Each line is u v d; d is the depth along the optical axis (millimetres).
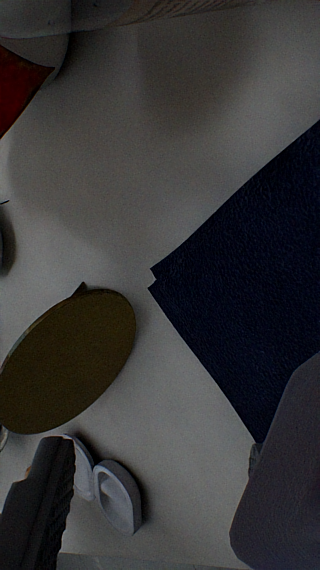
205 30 287
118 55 334
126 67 334
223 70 289
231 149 305
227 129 302
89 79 359
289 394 64
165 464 486
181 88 312
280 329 306
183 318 355
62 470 172
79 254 447
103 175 387
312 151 249
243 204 286
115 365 458
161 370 433
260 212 281
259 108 283
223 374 350
